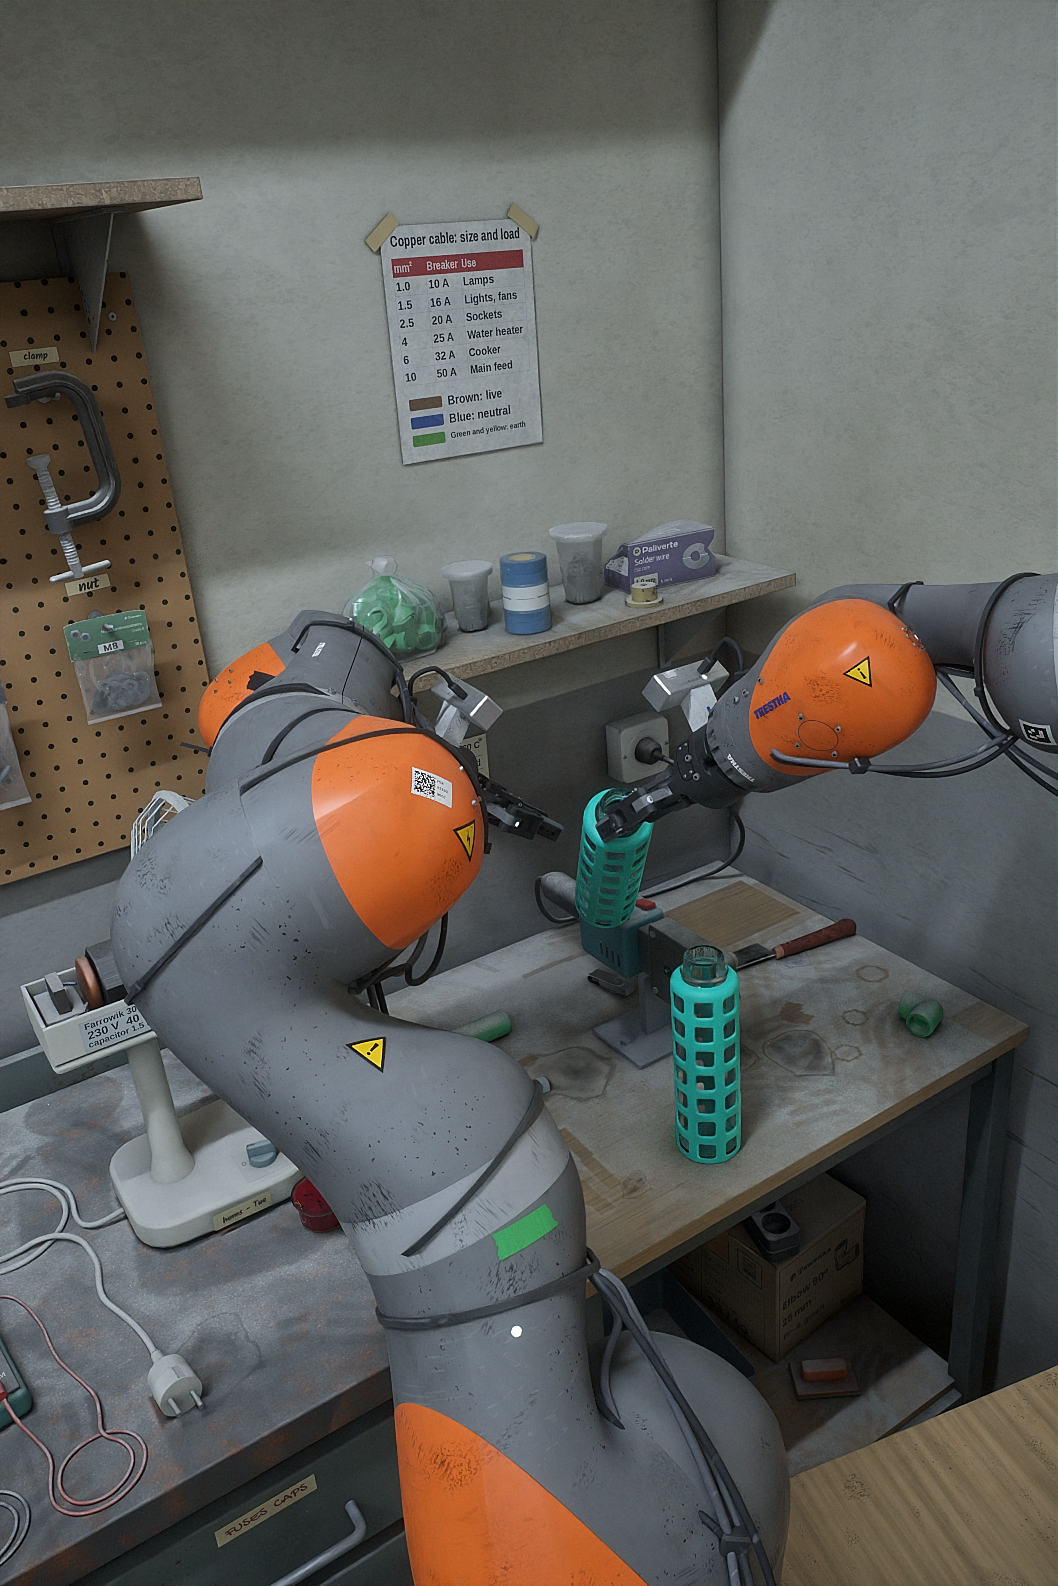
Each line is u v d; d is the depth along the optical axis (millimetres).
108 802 1390
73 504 1223
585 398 1596
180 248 1275
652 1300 1917
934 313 1386
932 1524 1076
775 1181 1326
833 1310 1882
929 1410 1748
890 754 1641
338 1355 1076
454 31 1360
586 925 1573
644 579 1589
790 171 1500
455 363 1479
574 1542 631
